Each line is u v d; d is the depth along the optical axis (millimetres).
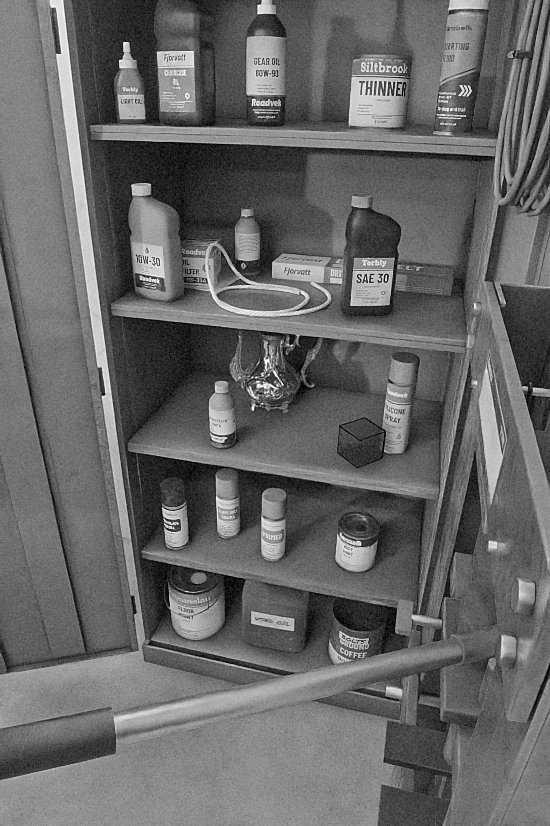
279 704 358
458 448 1158
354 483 1313
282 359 1524
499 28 1206
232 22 1321
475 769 360
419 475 1318
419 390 1640
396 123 1059
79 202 1653
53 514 1414
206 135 1037
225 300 1280
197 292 1327
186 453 1389
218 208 1534
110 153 1166
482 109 1284
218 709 342
